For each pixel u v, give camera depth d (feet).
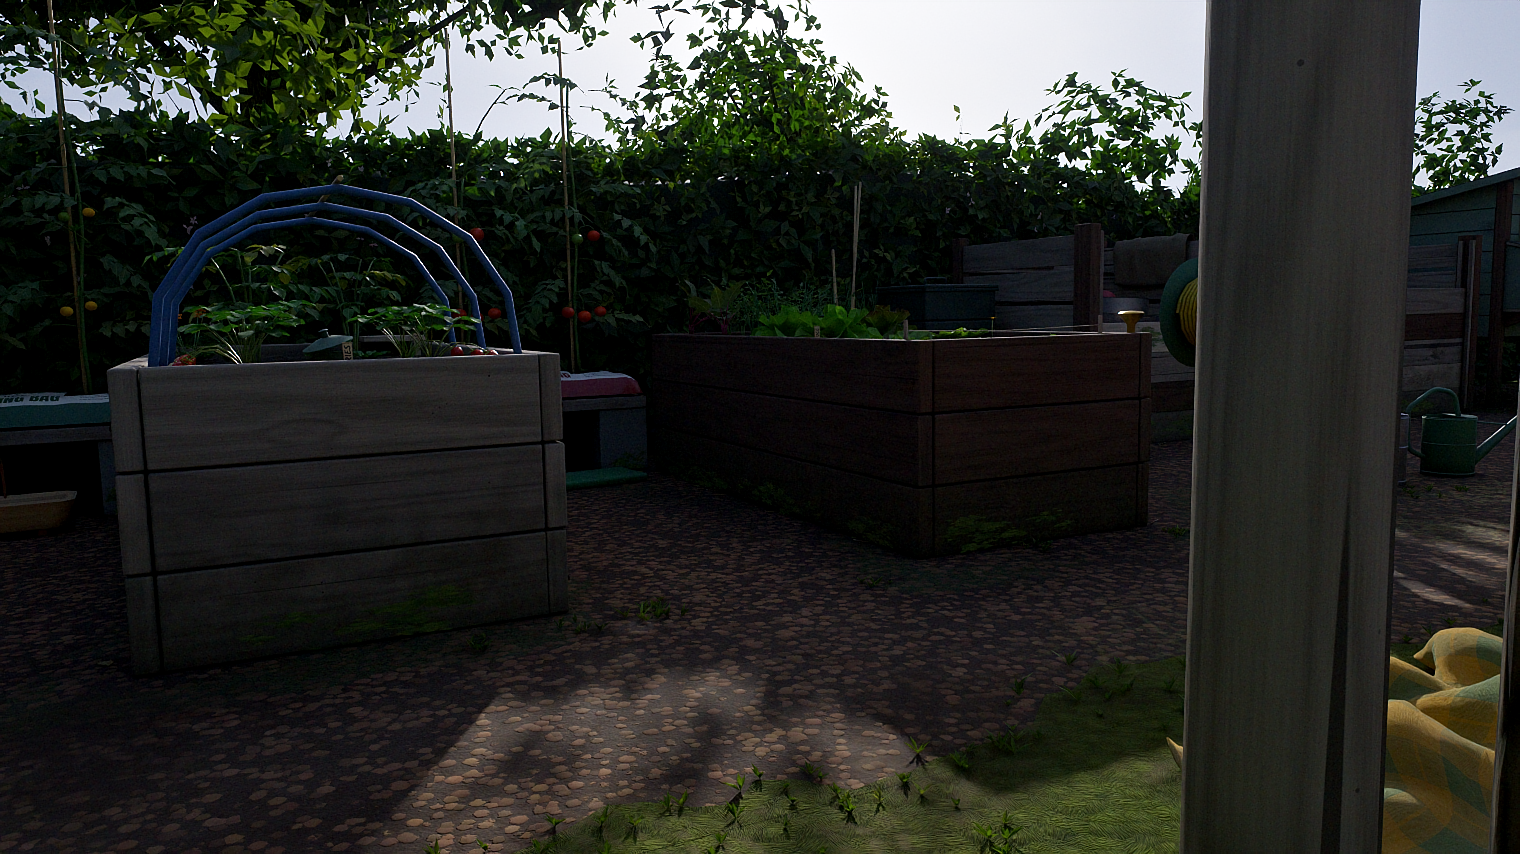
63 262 11.908
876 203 16.694
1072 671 5.856
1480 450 12.162
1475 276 18.731
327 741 5.076
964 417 8.601
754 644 6.439
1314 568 2.044
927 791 4.430
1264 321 2.040
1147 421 9.571
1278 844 2.116
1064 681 5.702
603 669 6.036
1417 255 19.649
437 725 5.250
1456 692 4.678
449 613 6.812
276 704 5.580
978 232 18.037
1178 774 4.546
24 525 10.076
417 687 5.798
